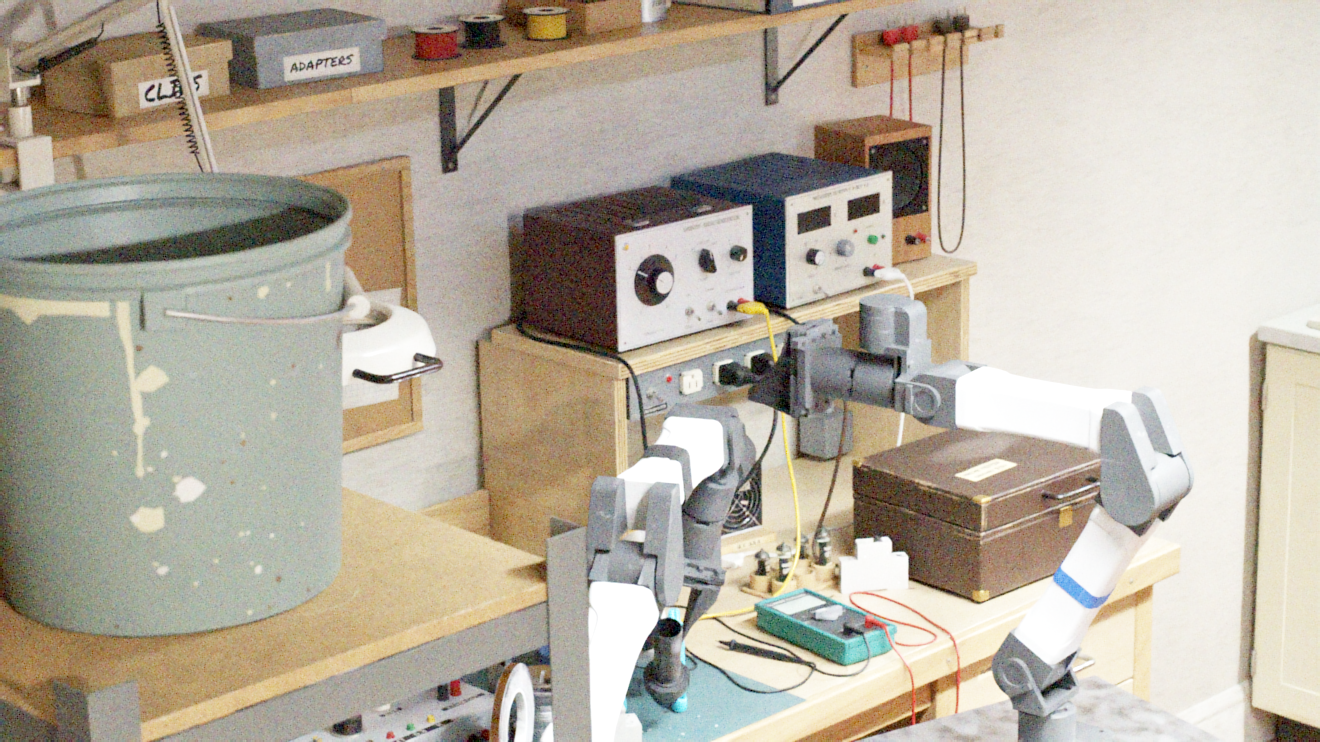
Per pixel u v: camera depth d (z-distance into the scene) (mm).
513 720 3161
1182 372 4831
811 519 3854
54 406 1612
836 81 4050
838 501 3925
